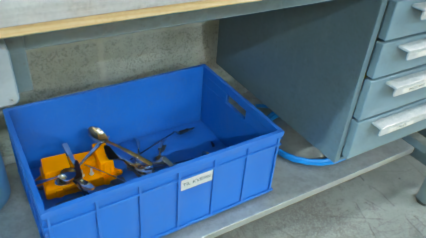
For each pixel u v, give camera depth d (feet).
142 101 4.234
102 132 3.966
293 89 3.516
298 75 3.418
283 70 3.570
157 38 4.447
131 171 4.026
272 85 3.757
